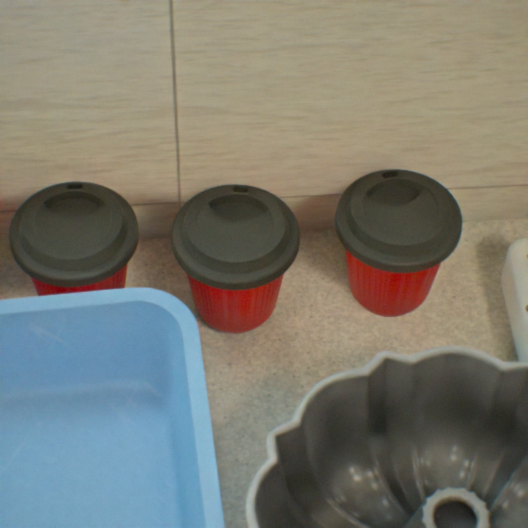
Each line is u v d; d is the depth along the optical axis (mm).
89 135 1069
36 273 1025
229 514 1016
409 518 995
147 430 1052
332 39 1012
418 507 1010
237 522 1012
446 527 923
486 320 1123
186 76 1029
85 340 1039
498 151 1121
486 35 1021
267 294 1063
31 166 1091
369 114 1076
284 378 1087
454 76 1051
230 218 1056
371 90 1056
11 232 1045
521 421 1010
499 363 980
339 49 1020
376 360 982
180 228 1050
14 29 980
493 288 1142
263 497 935
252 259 1021
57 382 1067
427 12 998
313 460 998
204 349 1101
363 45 1019
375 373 983
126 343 1047
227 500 1022
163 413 1060
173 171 1109
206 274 1025
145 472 1031
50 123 1056
